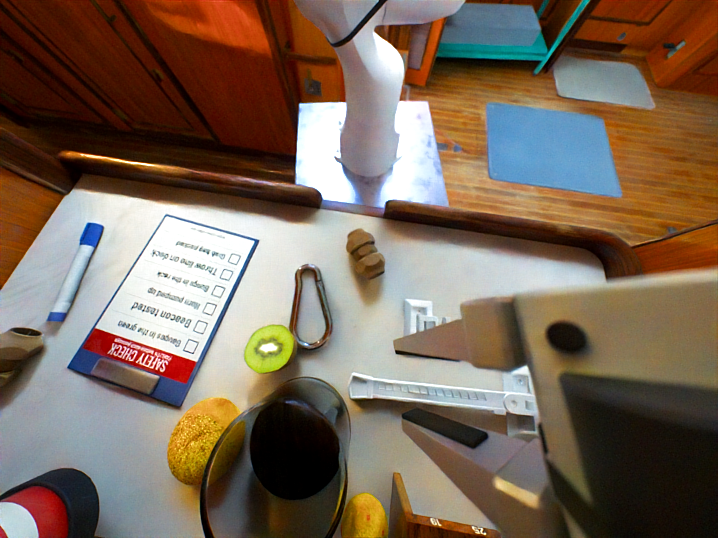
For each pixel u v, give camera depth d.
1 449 0.249
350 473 0.247
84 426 0.257
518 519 0.052
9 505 0.183
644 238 1.345
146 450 0.251
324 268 0.321
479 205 1.400
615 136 1.601
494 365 0.059
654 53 1.825
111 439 0.253
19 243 0.316
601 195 1.437
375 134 0.480
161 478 0.243
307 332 0.293
